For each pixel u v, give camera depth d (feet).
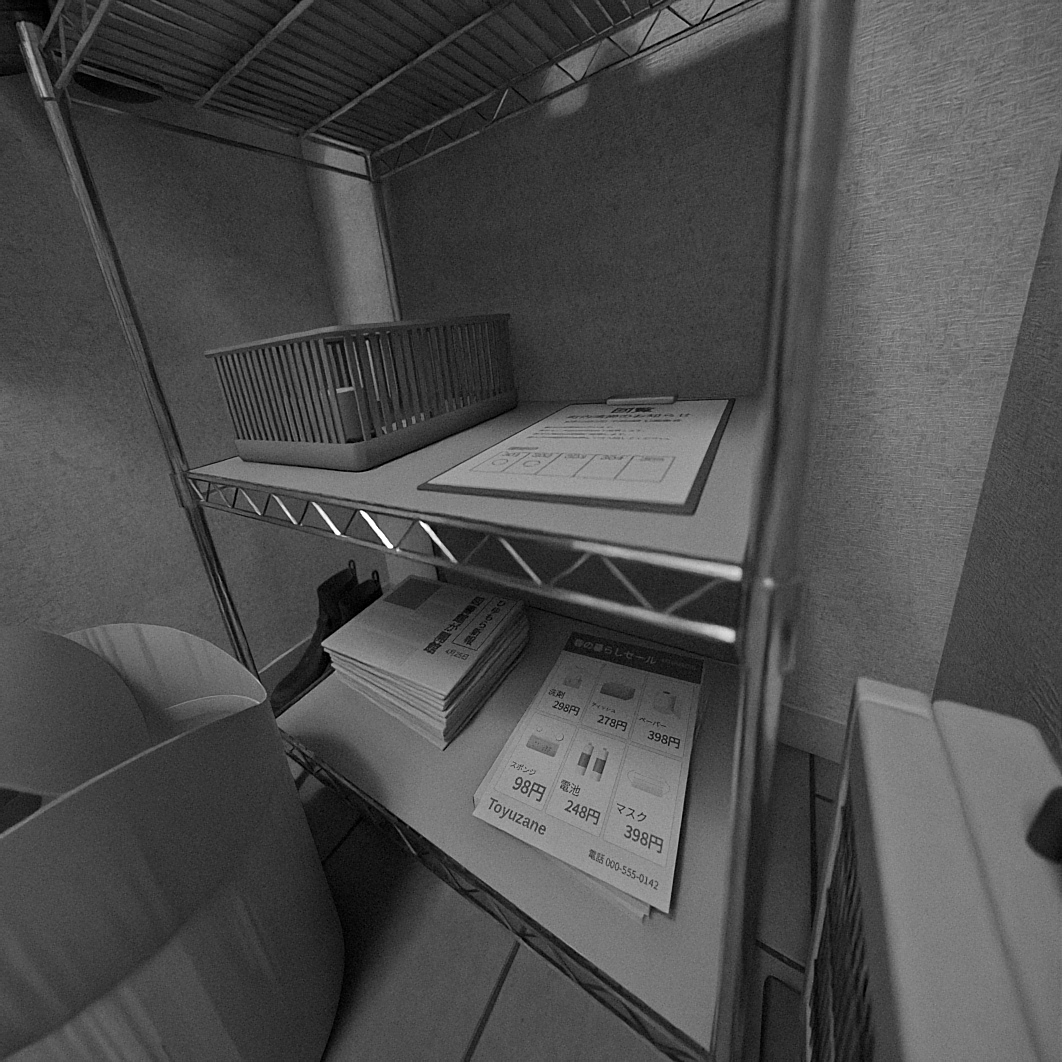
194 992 1.002
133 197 2.105
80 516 2.038
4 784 0.742
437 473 1.237
